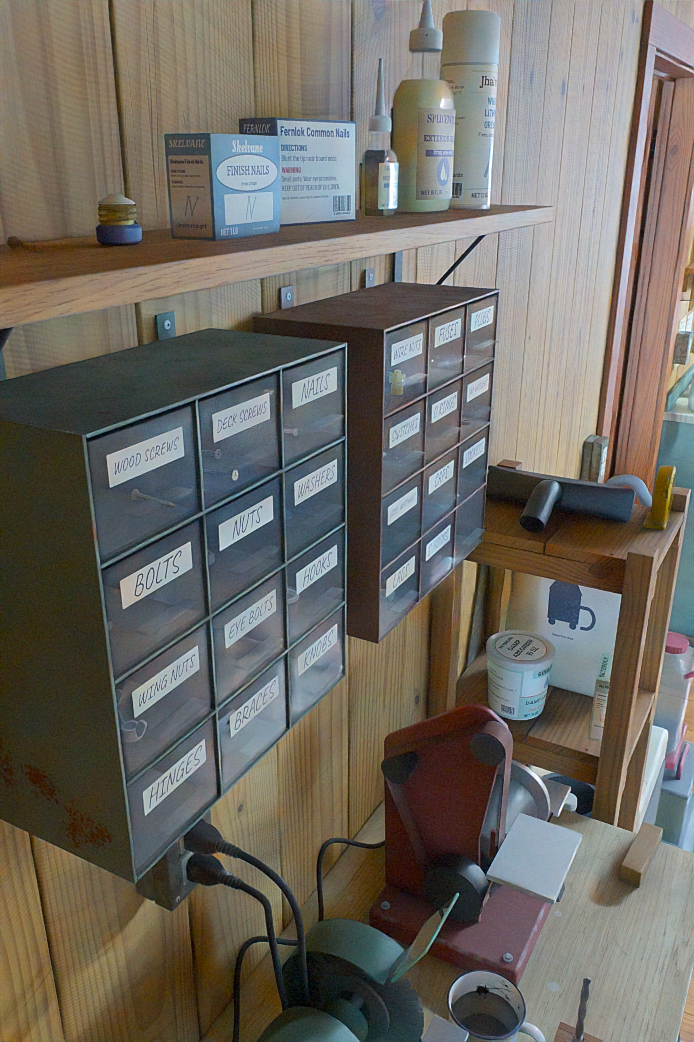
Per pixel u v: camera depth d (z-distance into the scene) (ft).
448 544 3.552
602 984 3.676
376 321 2.759
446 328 3.052
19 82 1.923
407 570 3.155
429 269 4.001
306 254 2.027
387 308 2.999
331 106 3.034
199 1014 3.438
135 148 2.264
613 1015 3.543
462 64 3.153
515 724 5.035
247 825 3.474
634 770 5.597
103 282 1.487
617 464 10.824
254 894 2.742
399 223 2.604
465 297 3.241
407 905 3.916
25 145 1.967
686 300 10.424
